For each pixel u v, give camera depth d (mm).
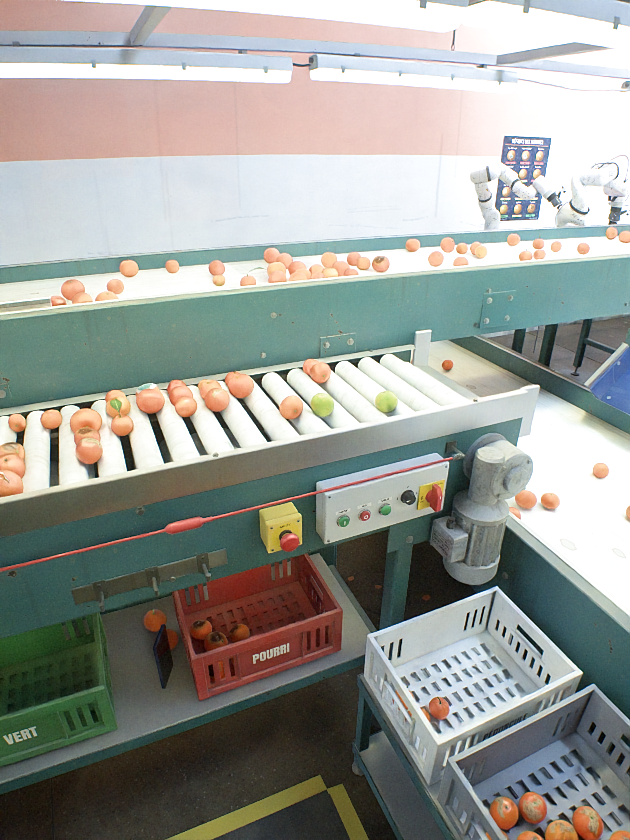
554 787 1085
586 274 1879
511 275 1741
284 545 1019
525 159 4383
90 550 955
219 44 2013
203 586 1676
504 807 1009
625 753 1070
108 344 1320
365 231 4096
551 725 1119
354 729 1659
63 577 957
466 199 4329
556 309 1892
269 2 962
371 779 1410
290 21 3260
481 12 1123
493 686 1308
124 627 1526
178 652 1453
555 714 1099
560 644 1313
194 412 1267
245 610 1570
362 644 1481
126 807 1440
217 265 1772
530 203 4596
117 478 917
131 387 1391
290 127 3545
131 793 1474
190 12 3030
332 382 1438
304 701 1746
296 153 3636
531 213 4647
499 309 1778
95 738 1227
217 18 3098
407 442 1154
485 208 3568
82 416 1148
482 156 4216
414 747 1151
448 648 1413
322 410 1246
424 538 1314
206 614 1555
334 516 1091
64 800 1450
